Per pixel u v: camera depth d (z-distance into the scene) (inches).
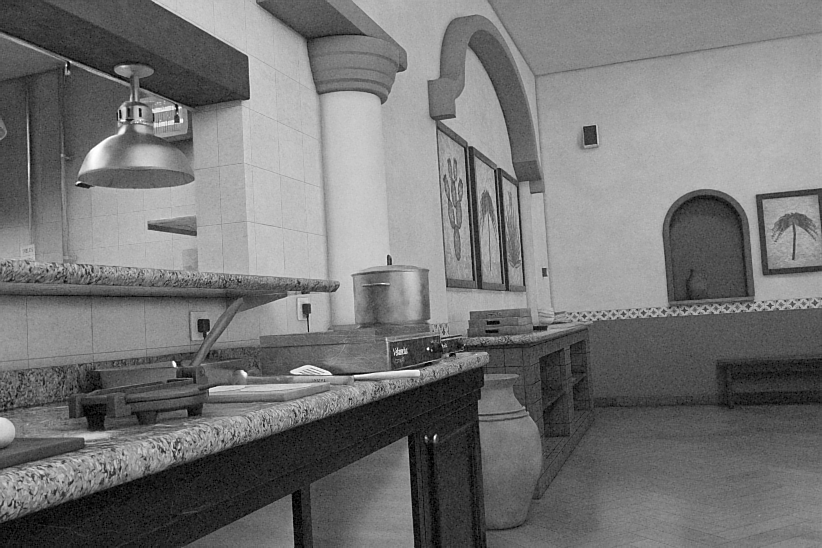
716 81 304.13
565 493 170.41
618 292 313.25
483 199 231.49
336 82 124.67
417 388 83.62
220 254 103.31
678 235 314.80
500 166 263.76
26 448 35.22
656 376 307.22
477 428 109.66
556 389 220.57
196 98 101.46
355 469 86.53
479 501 108.19
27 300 66.27
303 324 115.40
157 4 85.03
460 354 108.27
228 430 46.65
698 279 304.37
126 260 186.97
